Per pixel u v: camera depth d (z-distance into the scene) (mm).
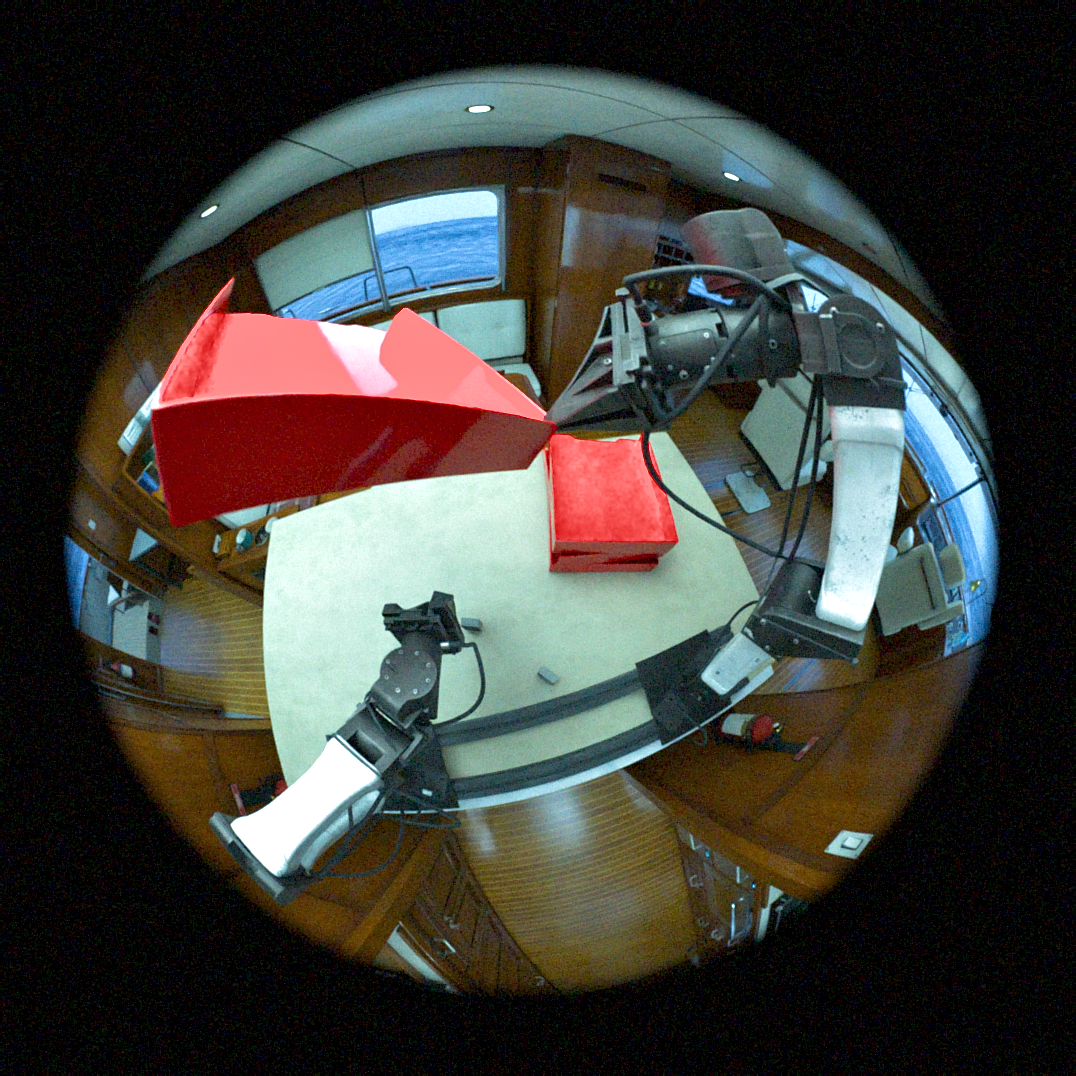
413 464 142
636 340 151
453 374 273
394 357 261
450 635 377
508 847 859
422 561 651
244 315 138
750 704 1008
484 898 591
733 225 69
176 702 528
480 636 578
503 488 755
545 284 1291
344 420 90
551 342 1516
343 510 708
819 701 596
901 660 847
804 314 71
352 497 729
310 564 627
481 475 773
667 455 845
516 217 1013
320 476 100
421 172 564
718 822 360
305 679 488
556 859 819
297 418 73
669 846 808
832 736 364
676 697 471
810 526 1855
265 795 368
